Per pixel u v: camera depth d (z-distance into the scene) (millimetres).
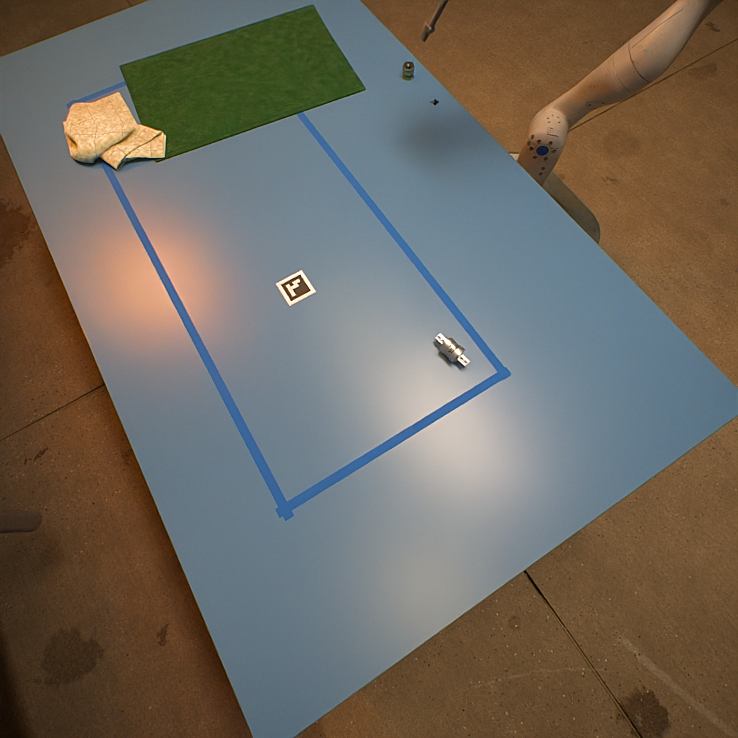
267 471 632
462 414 655
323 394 671
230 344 704
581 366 677
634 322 702
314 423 655
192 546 598
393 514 607
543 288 727
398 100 887
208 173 831
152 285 746
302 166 832
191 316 724
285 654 551
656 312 707
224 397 673
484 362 683
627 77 820
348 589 575
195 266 758
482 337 698
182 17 995
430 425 650
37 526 993
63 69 942
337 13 987
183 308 729
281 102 889
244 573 585
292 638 557
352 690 536
